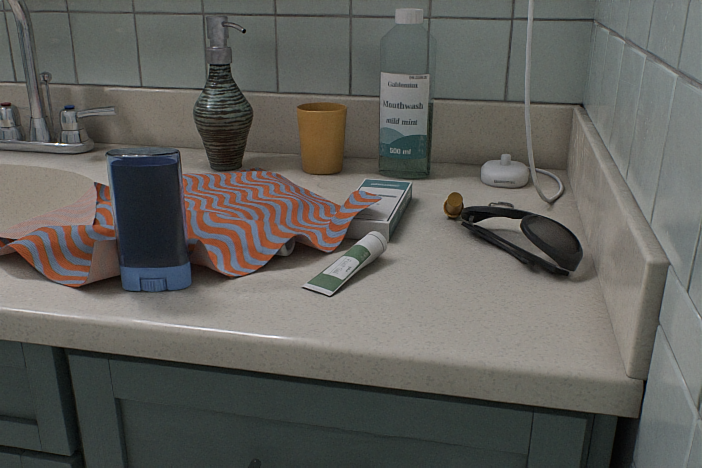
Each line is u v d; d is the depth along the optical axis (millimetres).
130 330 549
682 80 440
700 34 407
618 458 580
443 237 725
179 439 624
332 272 619
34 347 613
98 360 601
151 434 629
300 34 988
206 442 619
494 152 978
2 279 626
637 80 580
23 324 571
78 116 1035
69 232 637
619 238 542
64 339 567
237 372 579
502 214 681
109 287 611
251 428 602
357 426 567
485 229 707
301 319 556
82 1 1041
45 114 1055
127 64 1062
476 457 562
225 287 611
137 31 1039
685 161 417
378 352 512
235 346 533
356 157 1024
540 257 675
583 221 750
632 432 538
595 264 647
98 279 609
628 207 540
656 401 439
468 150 985
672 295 422
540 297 593
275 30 996
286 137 1036
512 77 947
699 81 402
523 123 955
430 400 543
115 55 1061
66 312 566
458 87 967
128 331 550
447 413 544
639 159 546
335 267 625
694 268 382
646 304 455
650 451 444
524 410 530
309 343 522
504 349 513
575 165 860
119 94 1070
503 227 753
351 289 608
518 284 618
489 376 495
